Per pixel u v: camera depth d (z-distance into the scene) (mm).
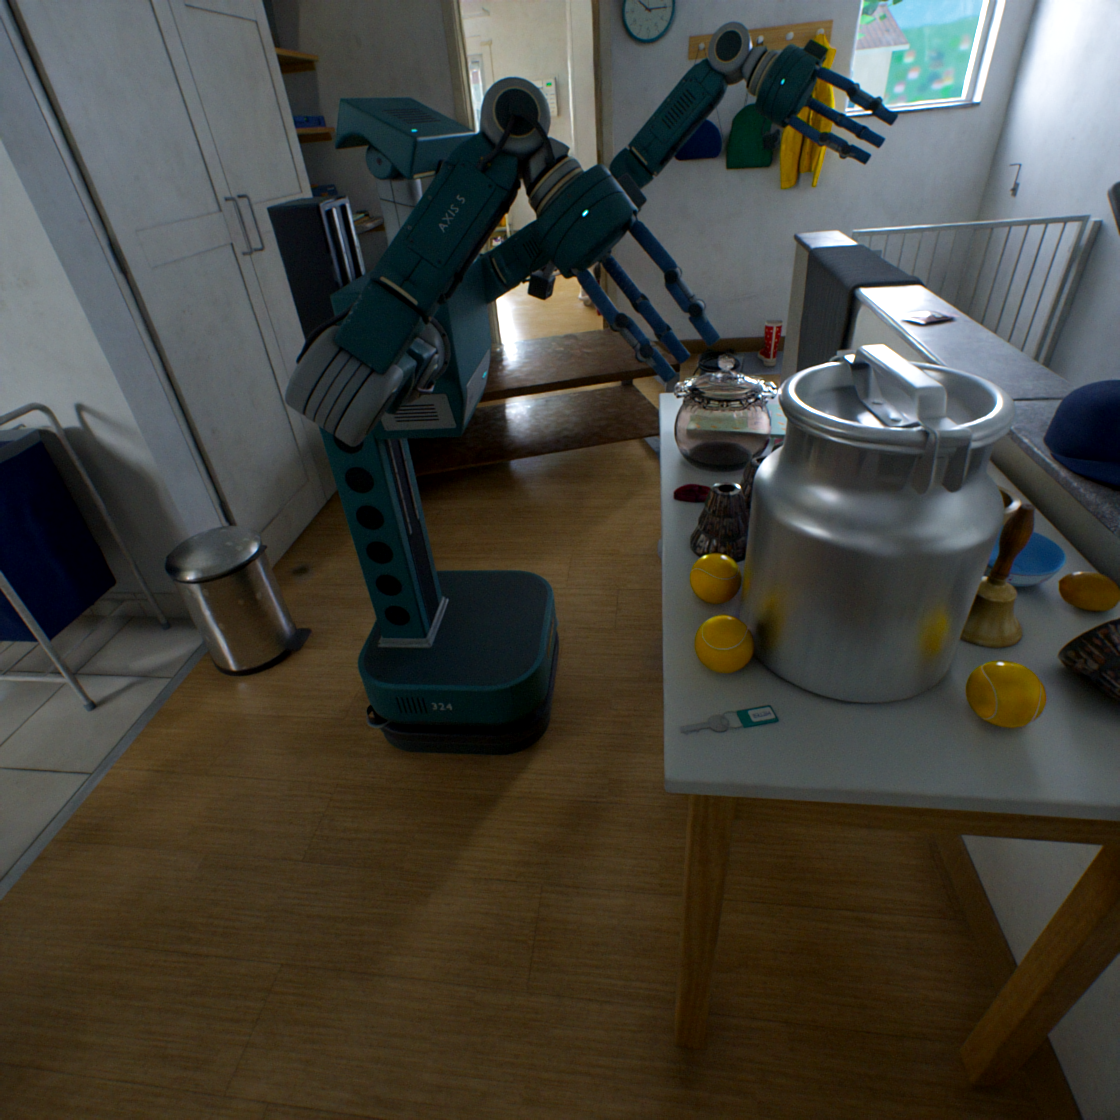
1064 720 621
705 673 712
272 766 1569
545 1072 1021
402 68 3302
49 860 1404
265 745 1626
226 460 2032
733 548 870
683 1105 974
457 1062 1041
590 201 618
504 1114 982
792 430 604
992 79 3034
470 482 2738
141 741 1669
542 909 1233
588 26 4115
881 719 640
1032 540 815
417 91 3349
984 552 572
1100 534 837
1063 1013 812
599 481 2653
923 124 3159
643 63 3163
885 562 558
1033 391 1125
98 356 1604
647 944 1166
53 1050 1103
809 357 2305
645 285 3746
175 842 1415
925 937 1140
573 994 1108
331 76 3362
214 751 1622
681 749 630
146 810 1491
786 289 3659
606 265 710
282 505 2358
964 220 3361
